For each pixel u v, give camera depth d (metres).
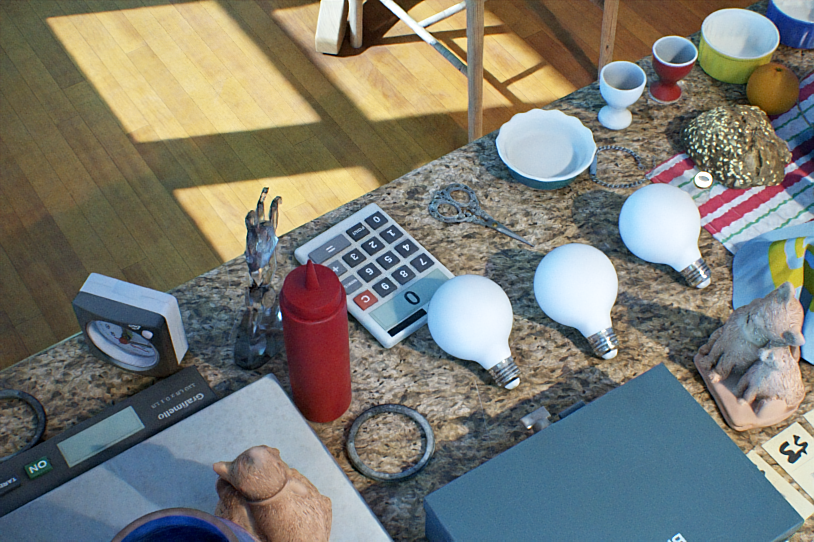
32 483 0.991
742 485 0.950
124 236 2.351
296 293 0.928
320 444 0.999
